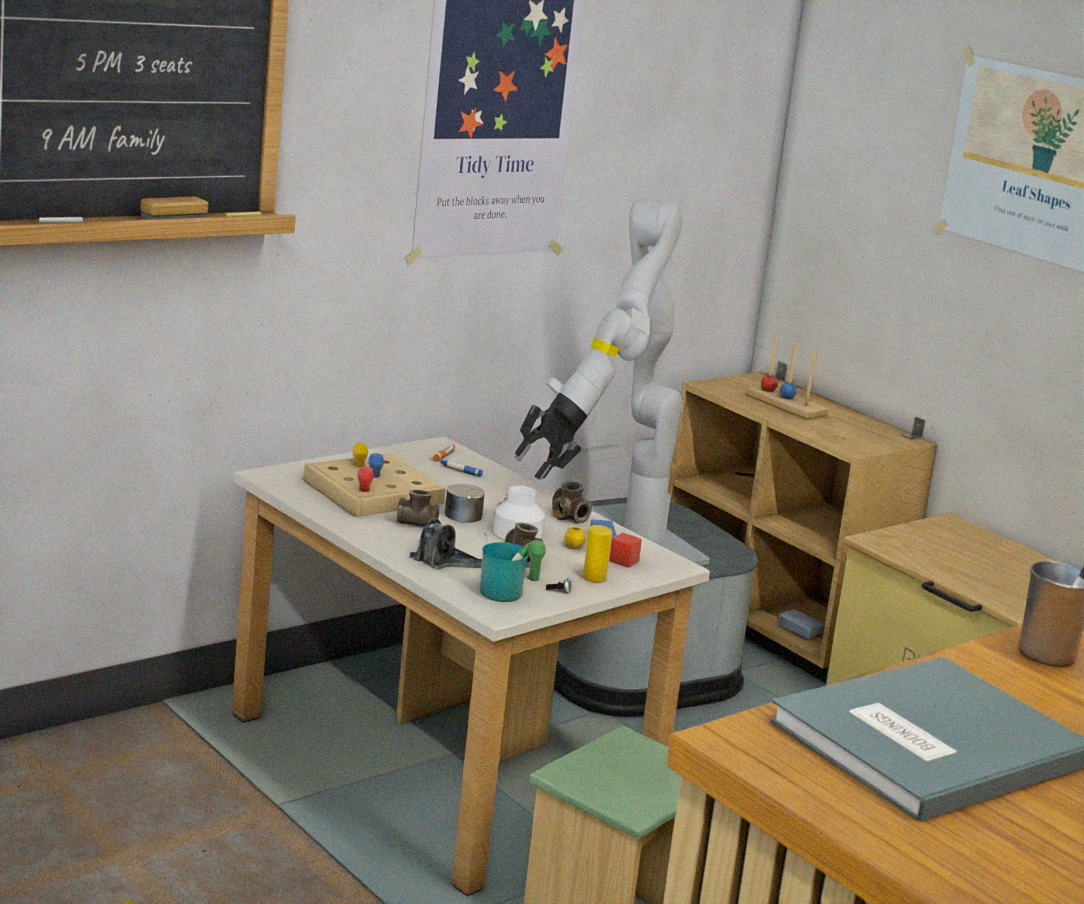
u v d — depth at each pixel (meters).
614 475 4.455
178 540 3.652
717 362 4.592
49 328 3.331
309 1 3.504
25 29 3.125
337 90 3.604
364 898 3.144
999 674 2.020
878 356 4.348
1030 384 4.016
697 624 3.958
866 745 1.758
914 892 1.555
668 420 3.977
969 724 1.833
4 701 3.484
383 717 3.782
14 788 3.339
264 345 3.658
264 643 3.660
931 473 4.248
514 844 3.370
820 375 4.499
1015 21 3.959
